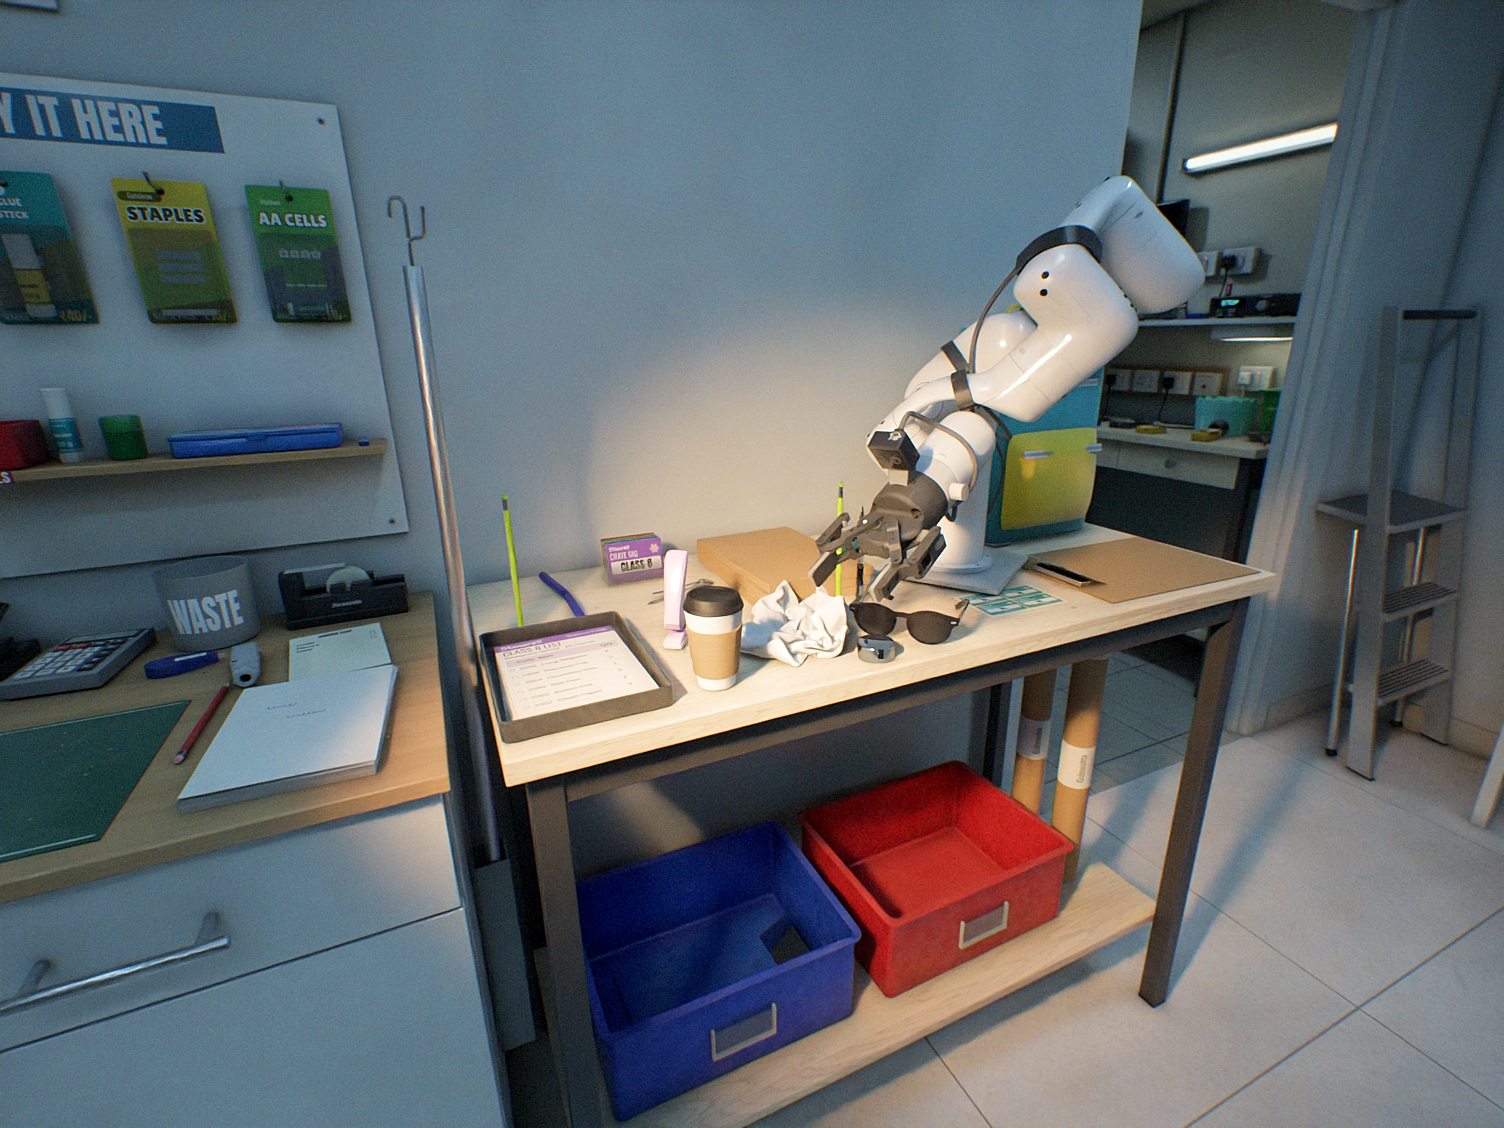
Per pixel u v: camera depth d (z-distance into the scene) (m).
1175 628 1.079
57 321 0.835
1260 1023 1.350
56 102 0.788
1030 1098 1.226
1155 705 2.495
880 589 0.718
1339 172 1.858
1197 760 1.224
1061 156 1.387
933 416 0.996
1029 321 0.930
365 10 0.888
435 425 0.736
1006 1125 1.185
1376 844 1.810
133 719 0.736
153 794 0.616
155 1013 0.601
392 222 0.960
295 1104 0.677
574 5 0.980
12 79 0.770
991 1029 1.348
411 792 0.627
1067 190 1.415
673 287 1.141
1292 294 2.306
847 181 1.216
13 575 0.883
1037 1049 1.309
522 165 1.006
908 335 1.351
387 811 0.637
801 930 1.309
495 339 1.052
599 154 1.044
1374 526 1.963
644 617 0.985
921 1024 1.147
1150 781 2.077
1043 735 1.445
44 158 0.796
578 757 0.684
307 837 0.614
